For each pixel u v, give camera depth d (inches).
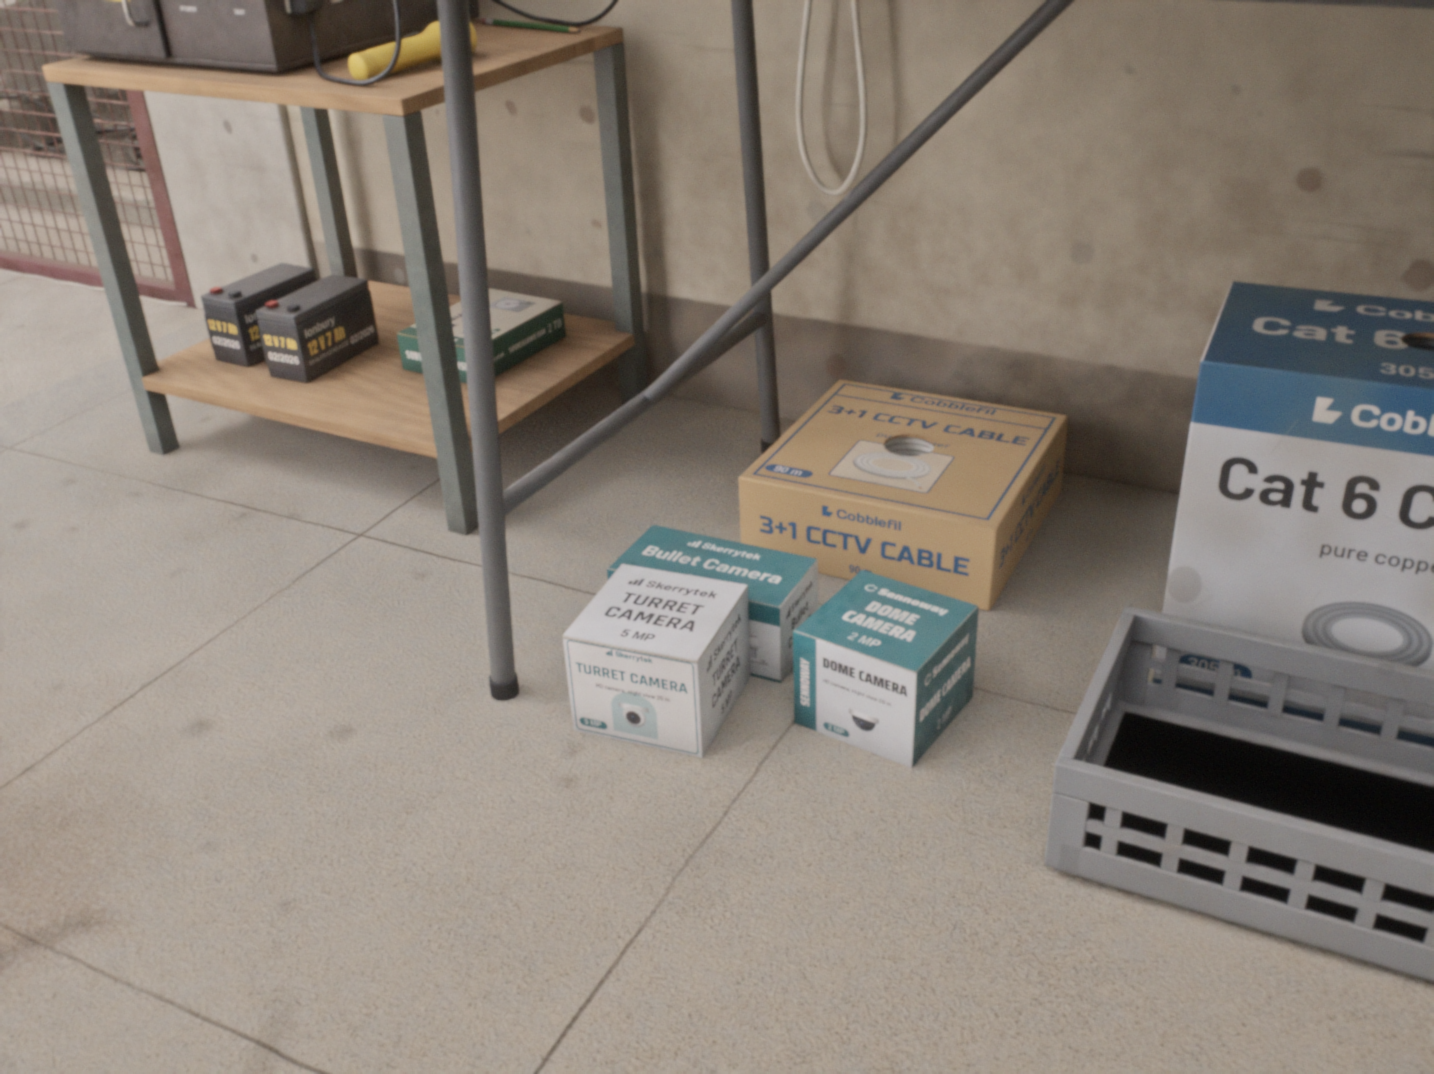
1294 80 55.29
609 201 71.45
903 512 57.48
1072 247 62.96
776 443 63.37
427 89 56.41
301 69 61.28
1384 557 46.19
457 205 45.43
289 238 86.87
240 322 71.39
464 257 46.13
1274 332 47.57
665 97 69.68
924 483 59.37
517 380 69.72
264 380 71.03
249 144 84.75
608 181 70.90
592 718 51.22
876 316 69.59
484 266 46.51
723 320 54.88
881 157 65.48
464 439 63.47
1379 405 43.89
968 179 63.88
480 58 61.89
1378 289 57.39
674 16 67.35
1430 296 56.54
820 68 64.90
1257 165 57.46
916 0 61.21
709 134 69.43
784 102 66.61
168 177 89.75
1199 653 48.46
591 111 72.22
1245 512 47.52
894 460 61.39
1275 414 45.45
